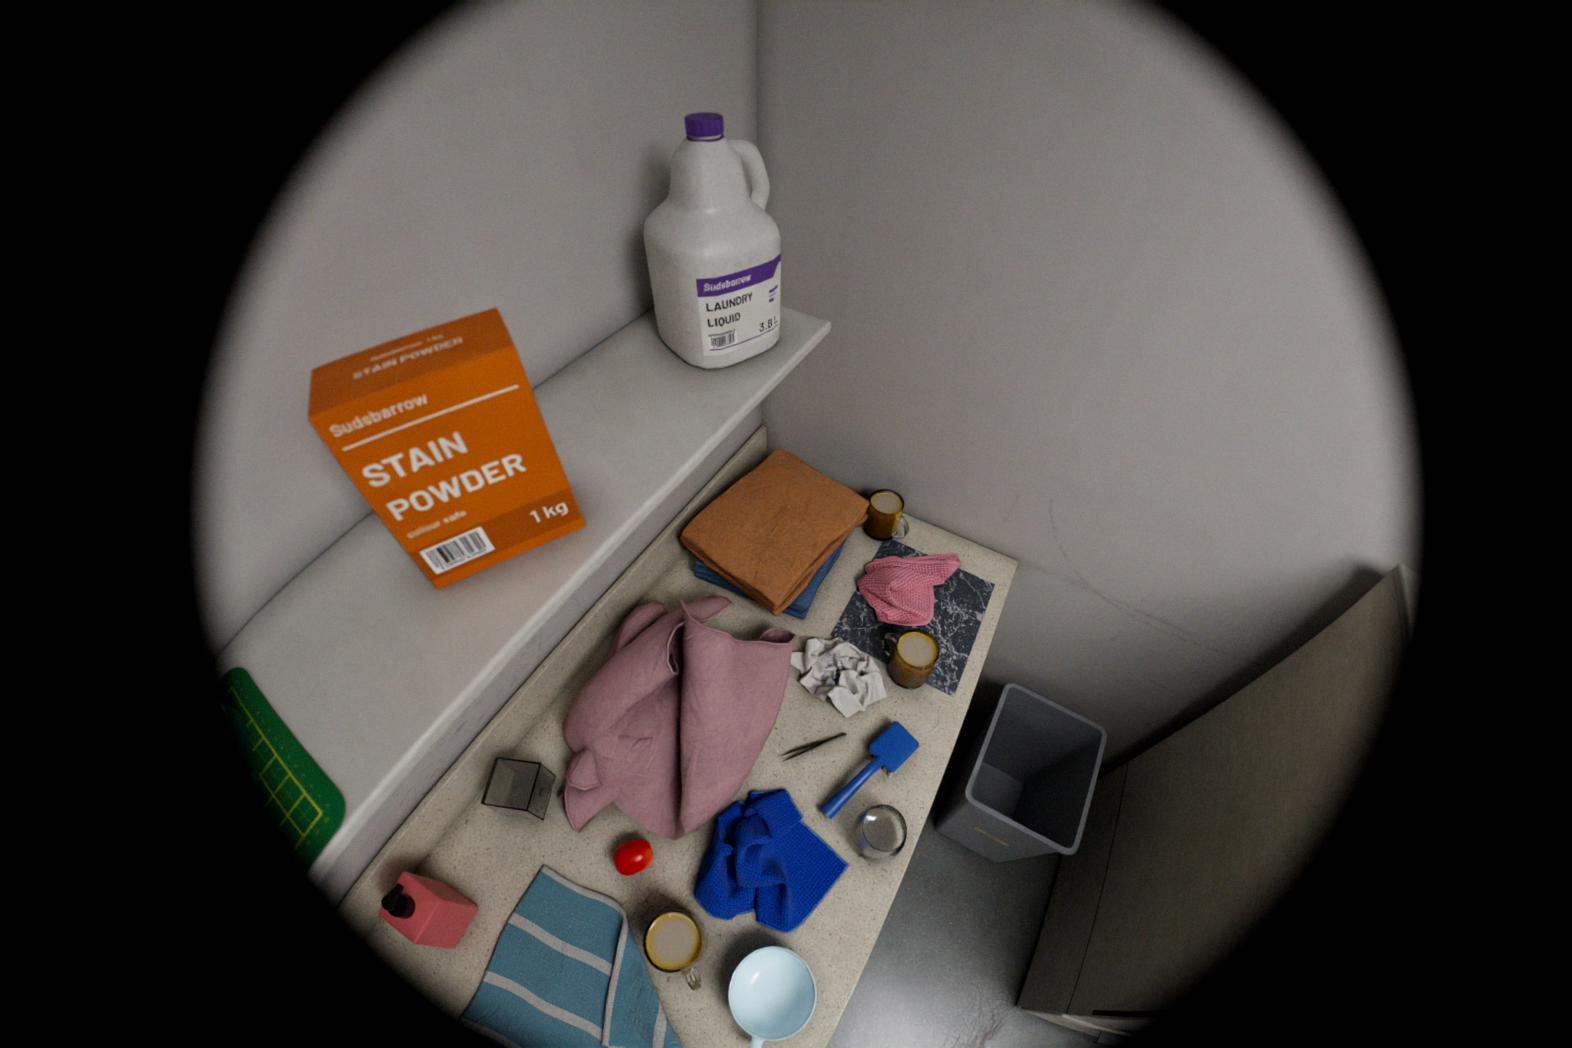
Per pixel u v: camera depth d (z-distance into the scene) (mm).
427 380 356
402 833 714
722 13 676
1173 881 971
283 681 406
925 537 1266
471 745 813
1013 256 811
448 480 416
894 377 1072
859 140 802
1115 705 1414
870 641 1082
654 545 1092
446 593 477
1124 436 914
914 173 798
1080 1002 1025
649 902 770
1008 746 1648
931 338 976
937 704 1003
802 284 1031
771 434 1367
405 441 374
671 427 640
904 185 818
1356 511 768
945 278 889
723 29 693
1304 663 889
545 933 725
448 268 514
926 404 1078
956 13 624
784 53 758
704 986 701
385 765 374
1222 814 930
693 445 622
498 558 498
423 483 404
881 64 711
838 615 1119
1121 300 773
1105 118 629
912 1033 1277
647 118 656
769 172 907
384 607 463
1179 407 831
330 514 496
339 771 366
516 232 567
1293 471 792
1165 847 1066
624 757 844
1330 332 641
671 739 879
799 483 1171
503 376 388
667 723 889
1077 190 705
